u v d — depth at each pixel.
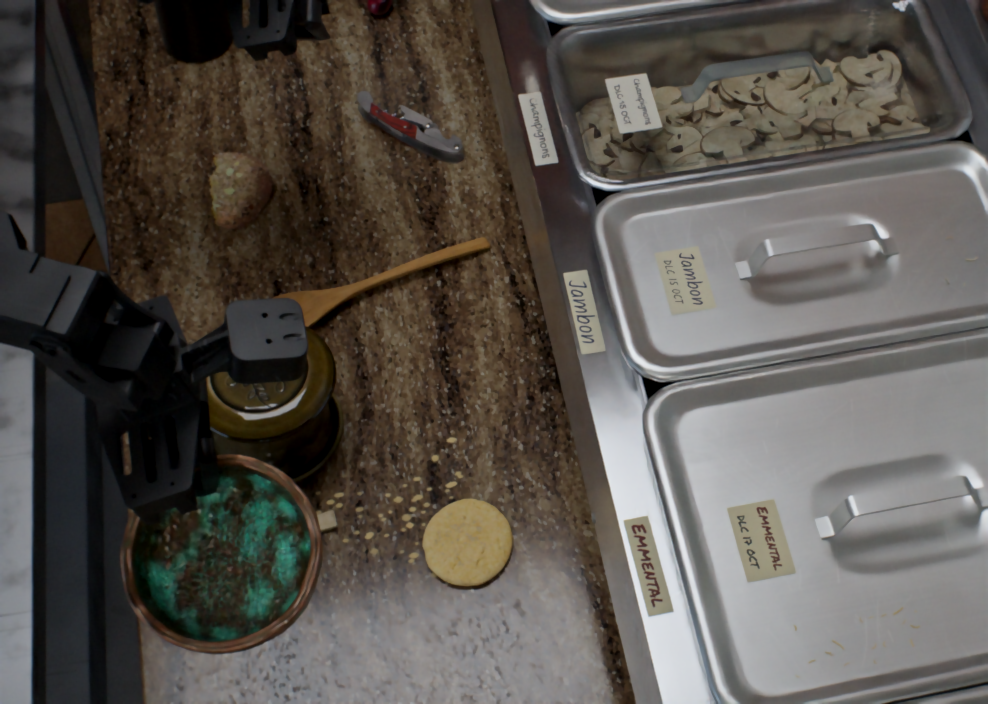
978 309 1.397
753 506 1.294
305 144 1.757
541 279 1.536
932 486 1.282
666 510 1.281
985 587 1.267
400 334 1.638
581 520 1.541
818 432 1.331
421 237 1.700
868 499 1.274
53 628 2.146
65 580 2.181
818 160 1.473
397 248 1.692
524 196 1.561
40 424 1.587
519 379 1.617
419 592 1.496
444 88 1.805
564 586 1.505
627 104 1.500
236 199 1.699
